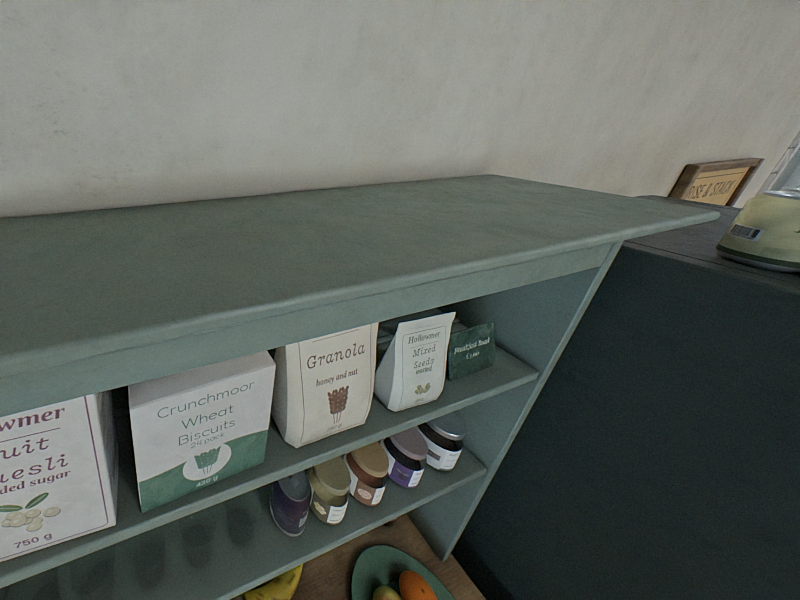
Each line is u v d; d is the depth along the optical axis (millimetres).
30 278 217
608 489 489
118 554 462
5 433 232
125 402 437
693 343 403
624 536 476
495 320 538
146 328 167
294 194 434
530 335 491
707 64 678
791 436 346
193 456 311
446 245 266
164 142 379
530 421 581
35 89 320
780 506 356
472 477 559
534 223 316
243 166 422
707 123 768
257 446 344
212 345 247
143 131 367
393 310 304
